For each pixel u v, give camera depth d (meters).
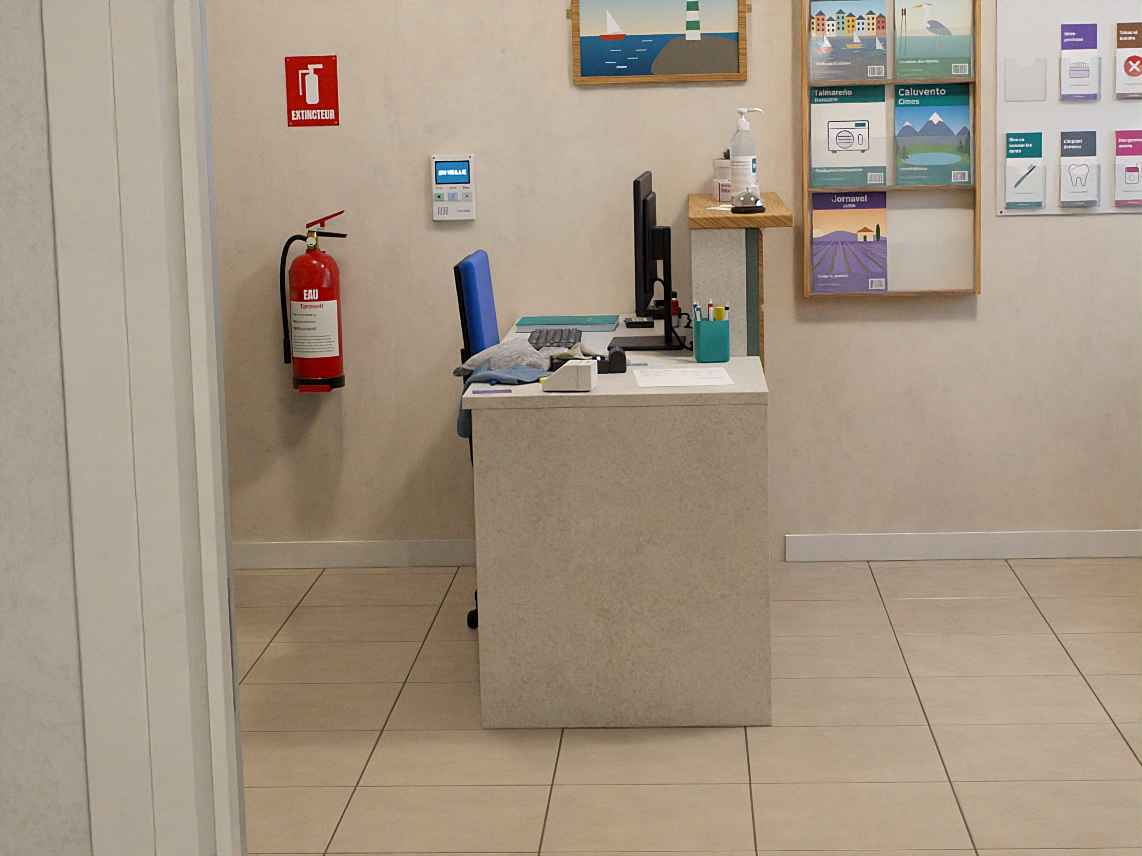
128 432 1.489
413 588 6.348
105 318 1.478
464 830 4.270
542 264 6.483
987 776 4.514
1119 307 6.410
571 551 4.872
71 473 1.496
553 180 6.444
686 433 4.819
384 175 6.469
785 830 4.222
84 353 1.483
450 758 4.731
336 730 4.962
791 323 6.469
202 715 1.551
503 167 6.447
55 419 1.503
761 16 6.342
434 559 6.621
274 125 6.465
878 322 6.455
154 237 1.468
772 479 6.541
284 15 6.415
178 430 1.493
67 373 1.485
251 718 5.071
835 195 6.393
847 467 6.523
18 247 1.486
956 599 6.043
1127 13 6.277
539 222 6.465
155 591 1.505
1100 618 5.790
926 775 4.531
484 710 4.937
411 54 6.412
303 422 6.592
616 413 4.821
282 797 4.497
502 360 5.196
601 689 4.915
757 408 4.802
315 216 6.498
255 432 6.605
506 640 4.910
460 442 6.575
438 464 6.589
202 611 1.557
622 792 4.474
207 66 1.625
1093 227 6.380
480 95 6.419
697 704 4.909
